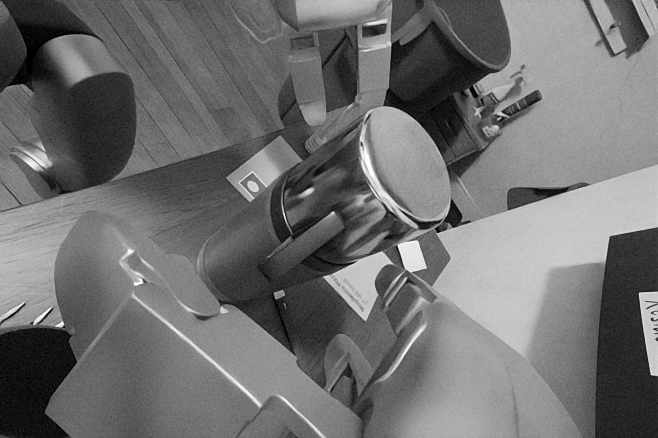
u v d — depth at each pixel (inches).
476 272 22.14
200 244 11.89
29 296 9.08
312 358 13.21
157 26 50.29
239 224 8.60
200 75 51.95
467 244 27.45
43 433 6.80
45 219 9.72
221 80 54.09
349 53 44.01
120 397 2.49
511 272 19.85
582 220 21.23
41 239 9.54
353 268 16.04
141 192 11.31
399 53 39.92
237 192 13.49
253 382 2.42
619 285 12.07
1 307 8.78
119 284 2.99
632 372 9.23
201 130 48.87
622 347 9.95
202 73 52.29
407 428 2.19
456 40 36.80
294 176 6.73
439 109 66.11
